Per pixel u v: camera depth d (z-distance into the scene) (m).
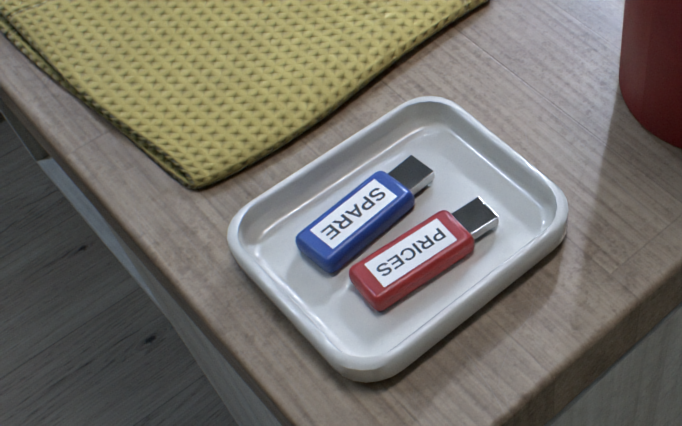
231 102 0.365
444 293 0.319
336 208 0.329
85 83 0.368
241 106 0.364
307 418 0.296
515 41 0.397
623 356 0.351
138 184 0.349
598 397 0.357
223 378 0.800
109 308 1.376
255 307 0.319
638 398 0.401
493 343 0.313
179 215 0.341
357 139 0.346
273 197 0.331
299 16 0.394
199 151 0.350
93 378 1.310
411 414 0.298
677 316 0.368
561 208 0.329
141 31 0.388
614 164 0.359
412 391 0.302
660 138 0.365
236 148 0.352
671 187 0.353
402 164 0.344
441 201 0.342
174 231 0.337
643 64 0.344
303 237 0.322
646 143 0.365
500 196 0.344
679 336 0.388
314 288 0.320
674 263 0.333
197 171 0.346
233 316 0.317
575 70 0.388
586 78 0.385
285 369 0.306
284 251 0.328
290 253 0.328
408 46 0.386
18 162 1.533
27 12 0.387
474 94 0.379
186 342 0.891
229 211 0.343
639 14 0.330
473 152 0.355
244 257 0.314
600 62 0.391
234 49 0.382
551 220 0.336
